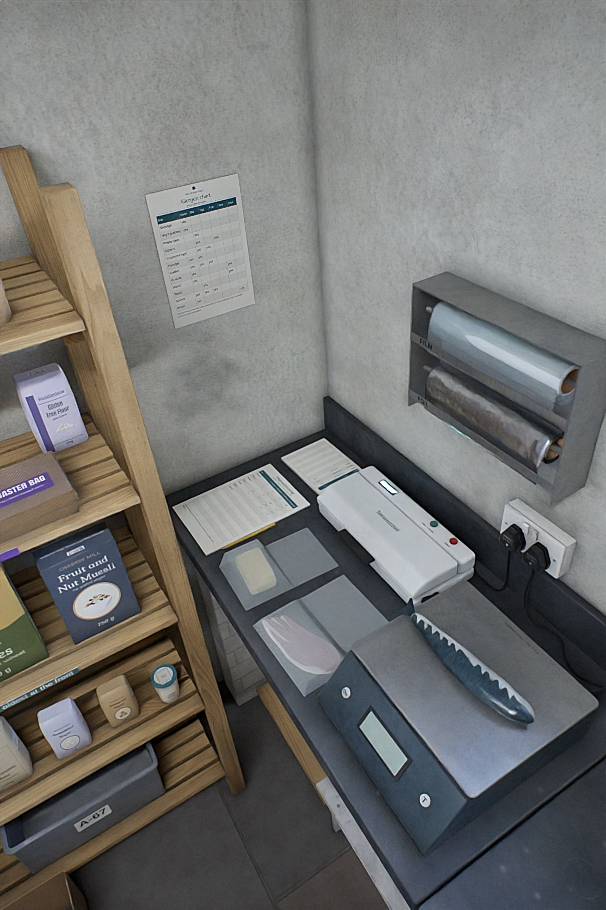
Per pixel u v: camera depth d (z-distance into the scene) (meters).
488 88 0.971
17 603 1.243
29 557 1.592
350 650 1.171
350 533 1.465
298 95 1.354
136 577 1.514
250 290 1.528
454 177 1.097
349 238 1.442
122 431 1.100
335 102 1.304
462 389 1.192
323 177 1.442
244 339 1.592
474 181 1.061
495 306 1.070
